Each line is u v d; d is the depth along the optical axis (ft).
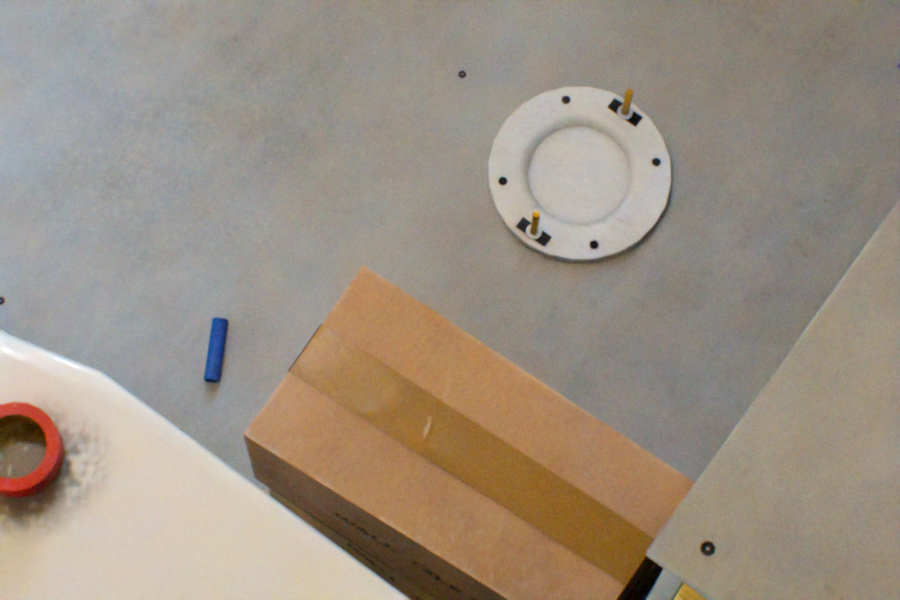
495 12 7.699
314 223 7.483
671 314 7.414
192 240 7.461
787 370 4.161
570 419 6.208
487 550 6.109
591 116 7.564
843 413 4.140
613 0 7.718
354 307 6.282
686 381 7.353
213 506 4.469
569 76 7.639
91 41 7.649
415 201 7.509
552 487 6.146
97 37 7.654
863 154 7.577
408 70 7.637
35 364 4.543
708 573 4.055
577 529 6.116
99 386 4.532
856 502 4.095
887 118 7.614
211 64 7.633
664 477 6.170
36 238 7.455
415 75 7.632
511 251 7.466
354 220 7.488
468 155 7.556
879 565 4.064
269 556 4.443
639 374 7.357
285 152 7.550
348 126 7.578
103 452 4.495
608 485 6.154
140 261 7.438
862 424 4.135
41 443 4.497
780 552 4.068
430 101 7.607
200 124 7.573
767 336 7.398
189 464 4.491
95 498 4.470
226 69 7.628
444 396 6.215
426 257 7.456
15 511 4.458
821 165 7.564
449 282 7.434
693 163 7.560
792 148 7.579
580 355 7.372
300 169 7.534
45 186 7.505
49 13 7.675
